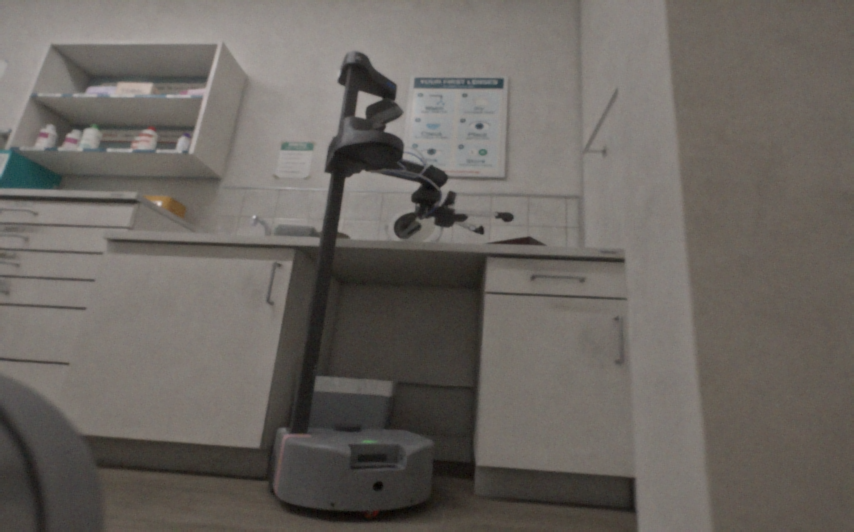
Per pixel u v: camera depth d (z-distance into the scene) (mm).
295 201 1962
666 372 342
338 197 1239
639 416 388
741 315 306
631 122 452
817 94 352
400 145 1171
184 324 1277
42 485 192
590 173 1796
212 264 1326
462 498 1123
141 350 1263
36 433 206
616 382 1155
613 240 1459
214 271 1319
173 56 2059
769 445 282
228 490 1065
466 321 1736
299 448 948
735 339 302
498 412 1152
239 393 1209
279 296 1283
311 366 1105
